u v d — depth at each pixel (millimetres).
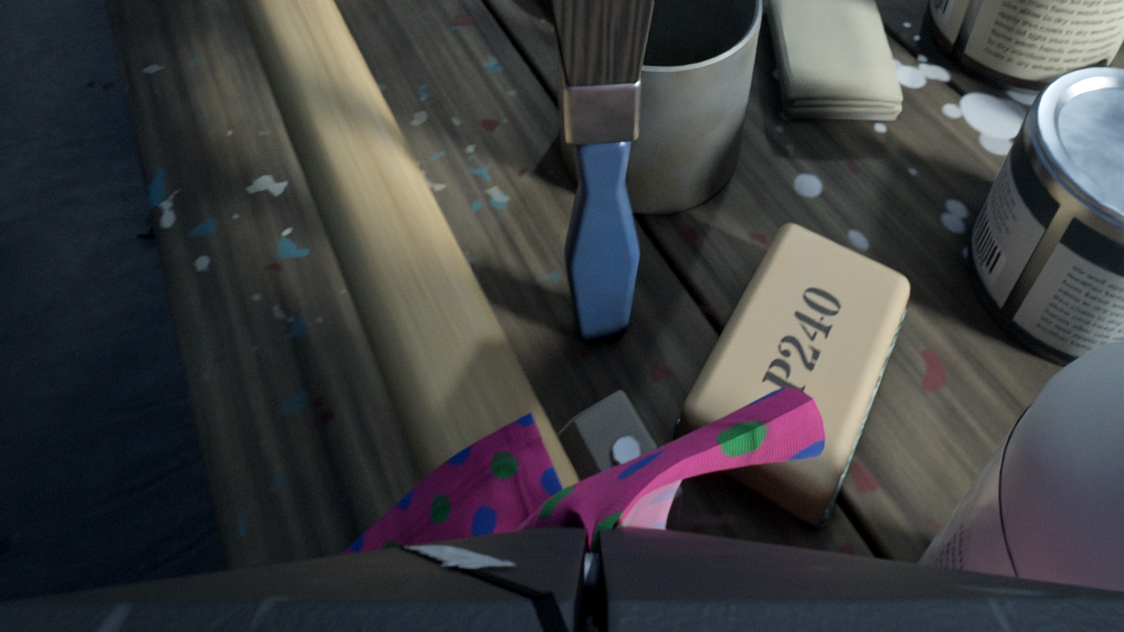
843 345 343
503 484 242
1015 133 474
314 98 354
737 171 448
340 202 317
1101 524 168
